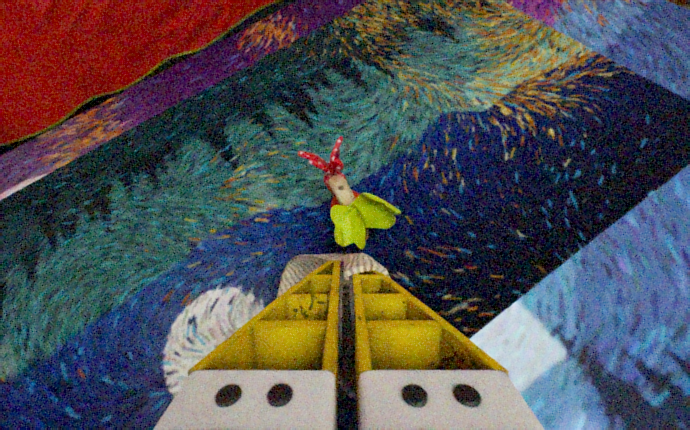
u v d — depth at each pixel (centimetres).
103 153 43.0
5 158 45.6
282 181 36.5
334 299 8.6
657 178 30.3
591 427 22.6
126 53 46.3
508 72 39.3
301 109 41.5
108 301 32.6
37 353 31.1
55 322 32.3
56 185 41.5
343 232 24.9
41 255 36.5
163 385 28.0
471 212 31.4
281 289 30.0
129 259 34.6
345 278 10.5
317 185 35.5
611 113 34.4
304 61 46.0
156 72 106.8
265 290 30.7
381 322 7.4
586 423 22.7
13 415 28.6
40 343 31.5
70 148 44.6
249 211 35.2
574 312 26.1
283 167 37.4
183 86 47.5
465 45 42.6
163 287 32.4
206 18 48.7
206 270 32.6
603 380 23.7
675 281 26.1
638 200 29.5
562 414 23.1
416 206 32.5
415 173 34.4
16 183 42.9
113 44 44.5
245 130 41.2
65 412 28.1
